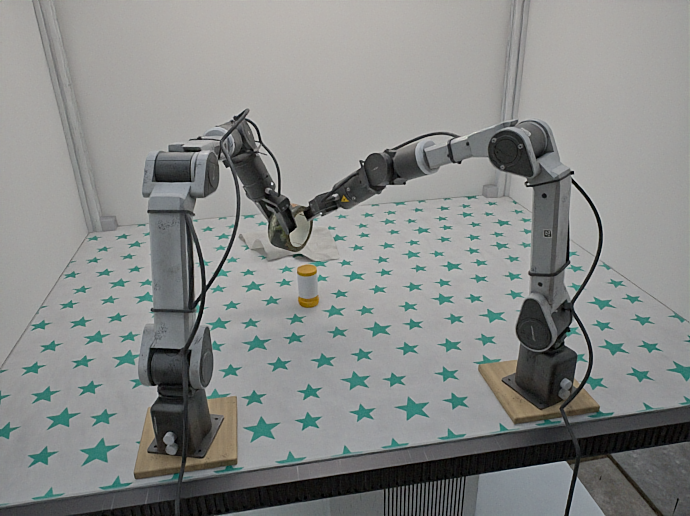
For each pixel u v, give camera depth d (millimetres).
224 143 926
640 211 1227
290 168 1732
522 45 1650
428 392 943
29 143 1293
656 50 1133
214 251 1517
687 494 1781
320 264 1420
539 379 881
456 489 1347
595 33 1321
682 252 1117
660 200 1163
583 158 1418
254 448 837
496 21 1647
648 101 1170
